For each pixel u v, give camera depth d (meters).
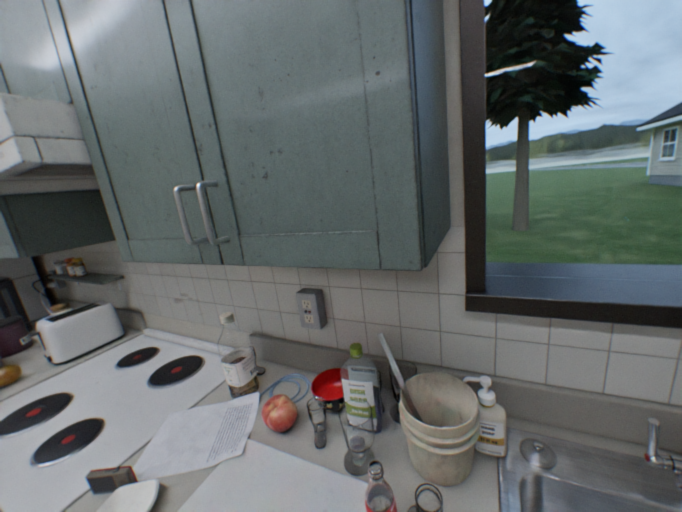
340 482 0.554
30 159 0.524
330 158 0.359
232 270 0.992
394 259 0.354
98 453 0.698
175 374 0.992
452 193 0.611
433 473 0.528
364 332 0.814
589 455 0.554
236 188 0.443
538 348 0.617
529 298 0.573
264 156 0.403
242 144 0.414
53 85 0.591
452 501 0.507
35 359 1.217
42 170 0.813
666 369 0.525
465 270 0.636
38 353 1.271
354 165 0.347
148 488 0.570
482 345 0.671
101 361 1.150
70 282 1.689
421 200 0.341
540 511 0.548
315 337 0.905
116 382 0.994
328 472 0.577
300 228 0.410
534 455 0.561
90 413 0.847
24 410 0.878
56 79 0.579
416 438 0.528
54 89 0.593
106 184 0.601
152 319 1.356
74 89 0.560
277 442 0.675
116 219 0.621
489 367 0.679
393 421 0.698
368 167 0.340
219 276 1.033
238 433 0.713
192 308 1.170
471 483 0.534
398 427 0.679
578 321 0.569
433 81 0.414
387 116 0.311
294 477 0.574
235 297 1.026
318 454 0.632
